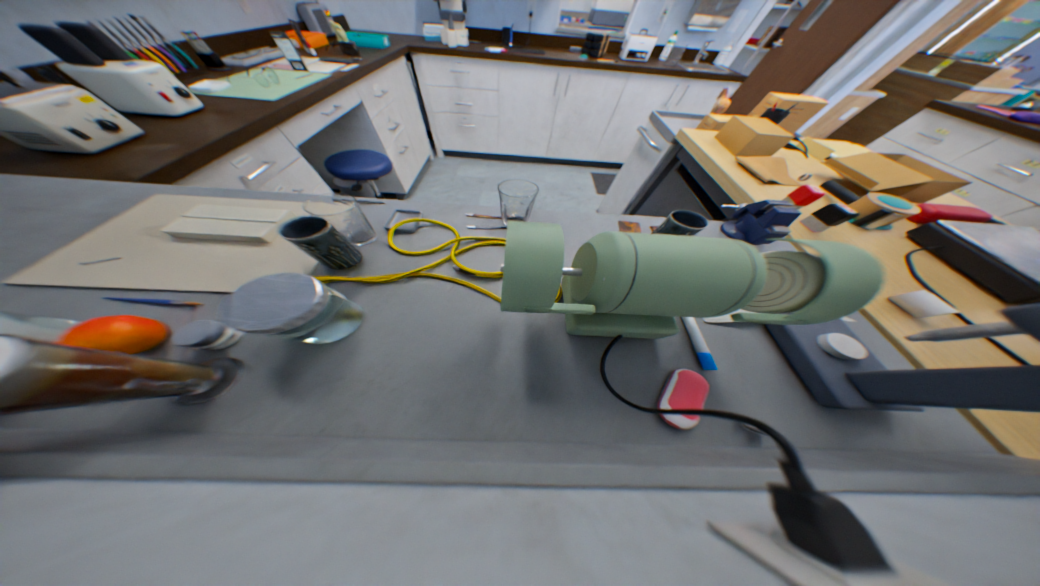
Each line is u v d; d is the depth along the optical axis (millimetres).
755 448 264
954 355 360
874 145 1575
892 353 355
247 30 1158
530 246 190
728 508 158
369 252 412
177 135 622
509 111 1957
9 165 497
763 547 114
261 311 230
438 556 106
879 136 2797
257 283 250
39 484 157
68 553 100
